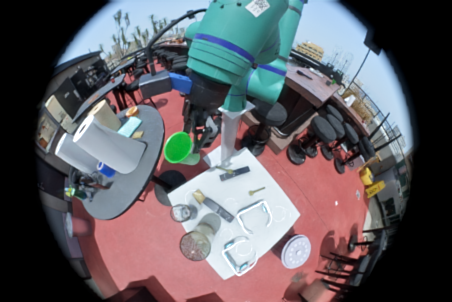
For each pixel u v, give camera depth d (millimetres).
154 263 788
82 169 266
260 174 569
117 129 497
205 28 74
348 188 1319
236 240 404
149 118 550
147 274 667
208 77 130
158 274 709
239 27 68
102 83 2894
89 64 1742
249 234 385
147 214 1115
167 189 1291
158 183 999
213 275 802
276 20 63
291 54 1970
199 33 83
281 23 214
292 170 1516
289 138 1597
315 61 1633
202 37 83
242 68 116
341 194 1274
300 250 658
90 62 1775
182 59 1959
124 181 361
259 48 99
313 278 605
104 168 312
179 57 2106
